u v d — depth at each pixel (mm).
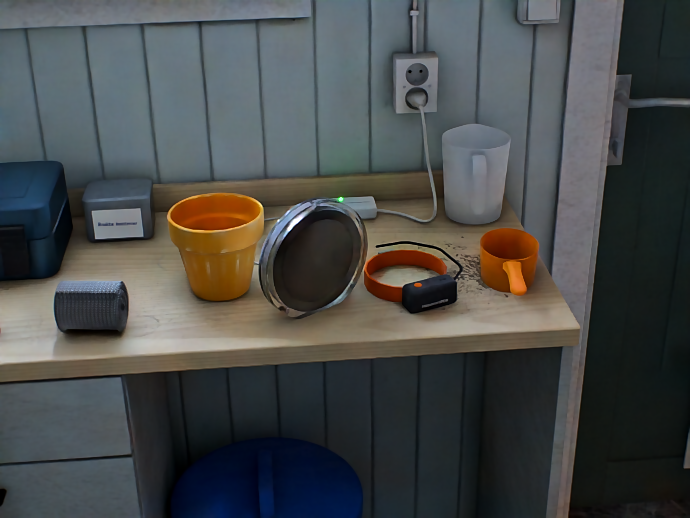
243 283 1548
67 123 1766
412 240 1725
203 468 1939
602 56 1788
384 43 1754
